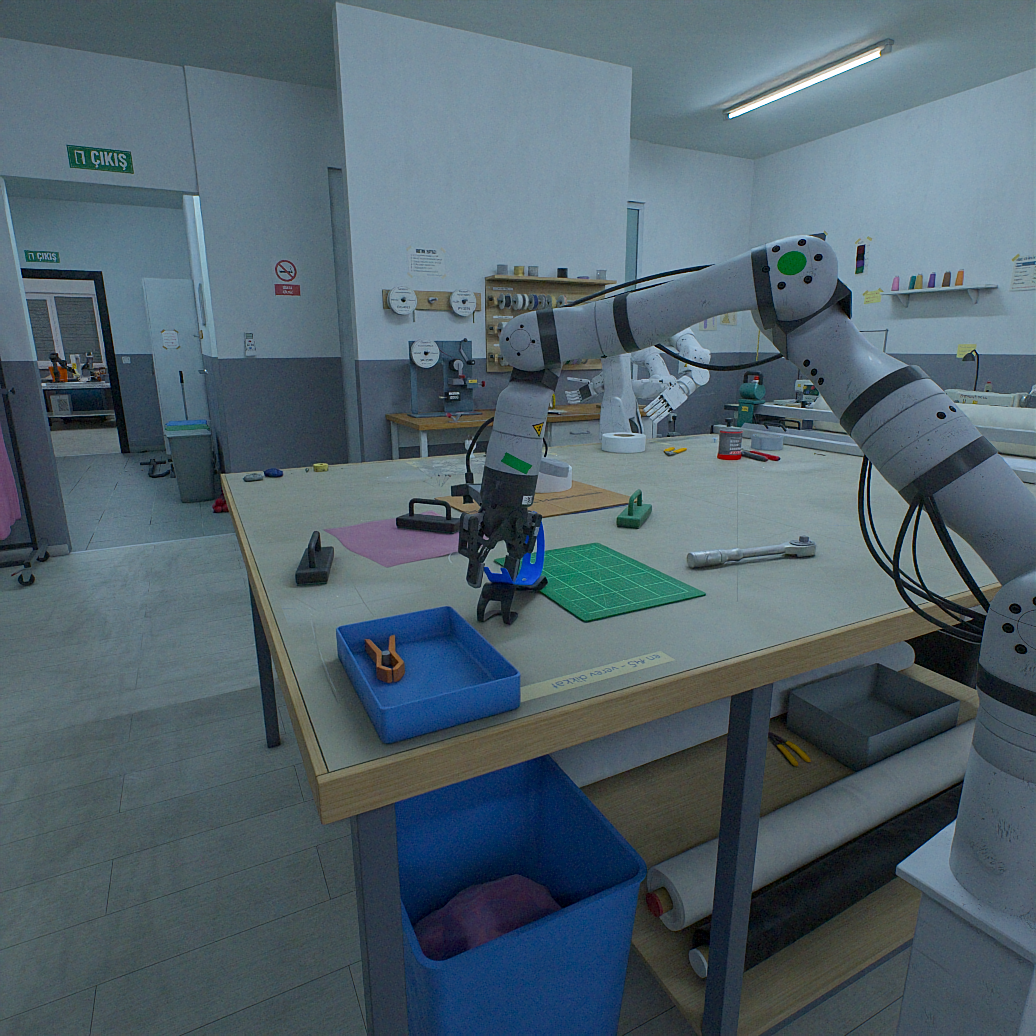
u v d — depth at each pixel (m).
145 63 3.753
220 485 6.156
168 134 3.875
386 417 3.654
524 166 3.717
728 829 0.959
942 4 3.175
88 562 3.964
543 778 1.359
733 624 0.884
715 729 1.826
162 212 7.699
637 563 1.122
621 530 1.335
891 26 3.393
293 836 1.735
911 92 4.285
